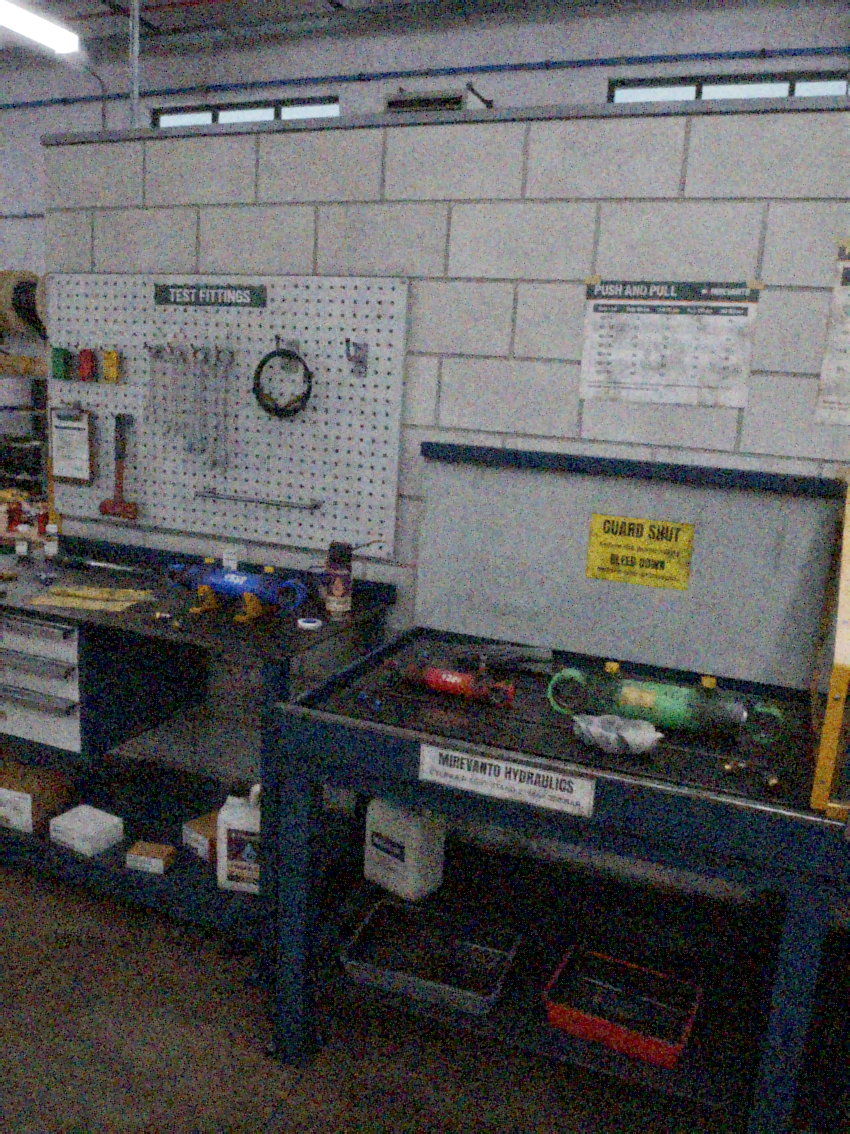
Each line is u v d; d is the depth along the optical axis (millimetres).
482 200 2346
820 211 2058
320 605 2496
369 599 2609
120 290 2780
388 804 2326
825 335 2101
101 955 2351
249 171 2571
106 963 2320
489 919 2240
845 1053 1830
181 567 2464
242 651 2074
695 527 2213
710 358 2204
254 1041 2083
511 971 2043
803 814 1498
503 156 2301
